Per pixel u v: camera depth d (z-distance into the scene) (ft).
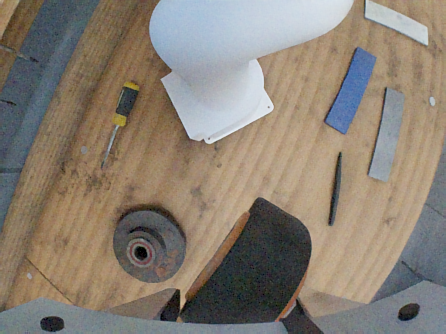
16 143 1.445
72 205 1.694
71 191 1.712
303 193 1.123
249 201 1.236
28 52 1.248
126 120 1.606
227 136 1.336
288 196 1.154
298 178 1.146
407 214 0.827
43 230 1.780
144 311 0.270
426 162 0.810
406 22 0.907
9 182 1.517
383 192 0.925
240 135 1.307
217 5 0.508
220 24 0.518
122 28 1.673
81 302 1.563
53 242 1.727
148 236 1.274
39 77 1.388
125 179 1.554
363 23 1.059
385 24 0.978
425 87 0.850
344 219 1.004
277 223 0.305
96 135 1.685
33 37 1.231
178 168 1.426
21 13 1.034
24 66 1.267
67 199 1.719
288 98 1.221
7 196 1.548
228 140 1.331
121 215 1.531
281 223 0.309
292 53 1.235
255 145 1.266
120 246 1.396
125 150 1.581
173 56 0.611
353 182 1.013
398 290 2.258
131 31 1.684
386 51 0.987
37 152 1.511
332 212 1.019
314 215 1.079
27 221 1.700
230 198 1.281
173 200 1.411
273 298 0.234
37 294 1.739
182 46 0.573
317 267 1.018
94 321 0.174
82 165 1.701
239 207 1.253
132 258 1.270
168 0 0.566
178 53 0.593
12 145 1.424
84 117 1.746
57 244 1.709
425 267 2.047
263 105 1.258
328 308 0.190
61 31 1.369
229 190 1.290
